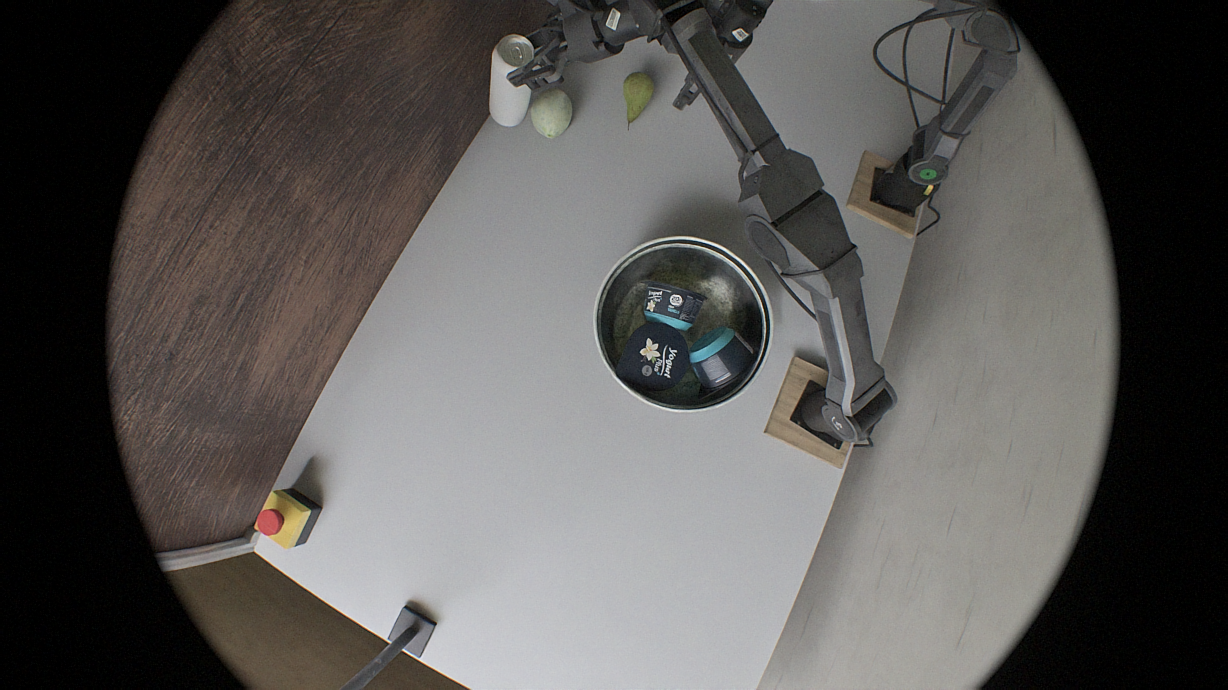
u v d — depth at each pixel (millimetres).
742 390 648
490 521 681
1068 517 393
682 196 811
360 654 911
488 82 791
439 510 684
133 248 335
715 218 801
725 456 708
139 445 407
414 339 745
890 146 845
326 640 894
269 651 753
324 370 708
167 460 458
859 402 552
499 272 774
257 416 596
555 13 586
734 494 695
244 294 497
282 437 667
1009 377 585
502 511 685
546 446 708
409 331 748
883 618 625
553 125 784
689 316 679
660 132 841
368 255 697
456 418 716
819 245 458
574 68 874
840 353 514
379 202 666
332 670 811
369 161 606
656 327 673
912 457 739
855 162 834
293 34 404
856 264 463
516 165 822
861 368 529
